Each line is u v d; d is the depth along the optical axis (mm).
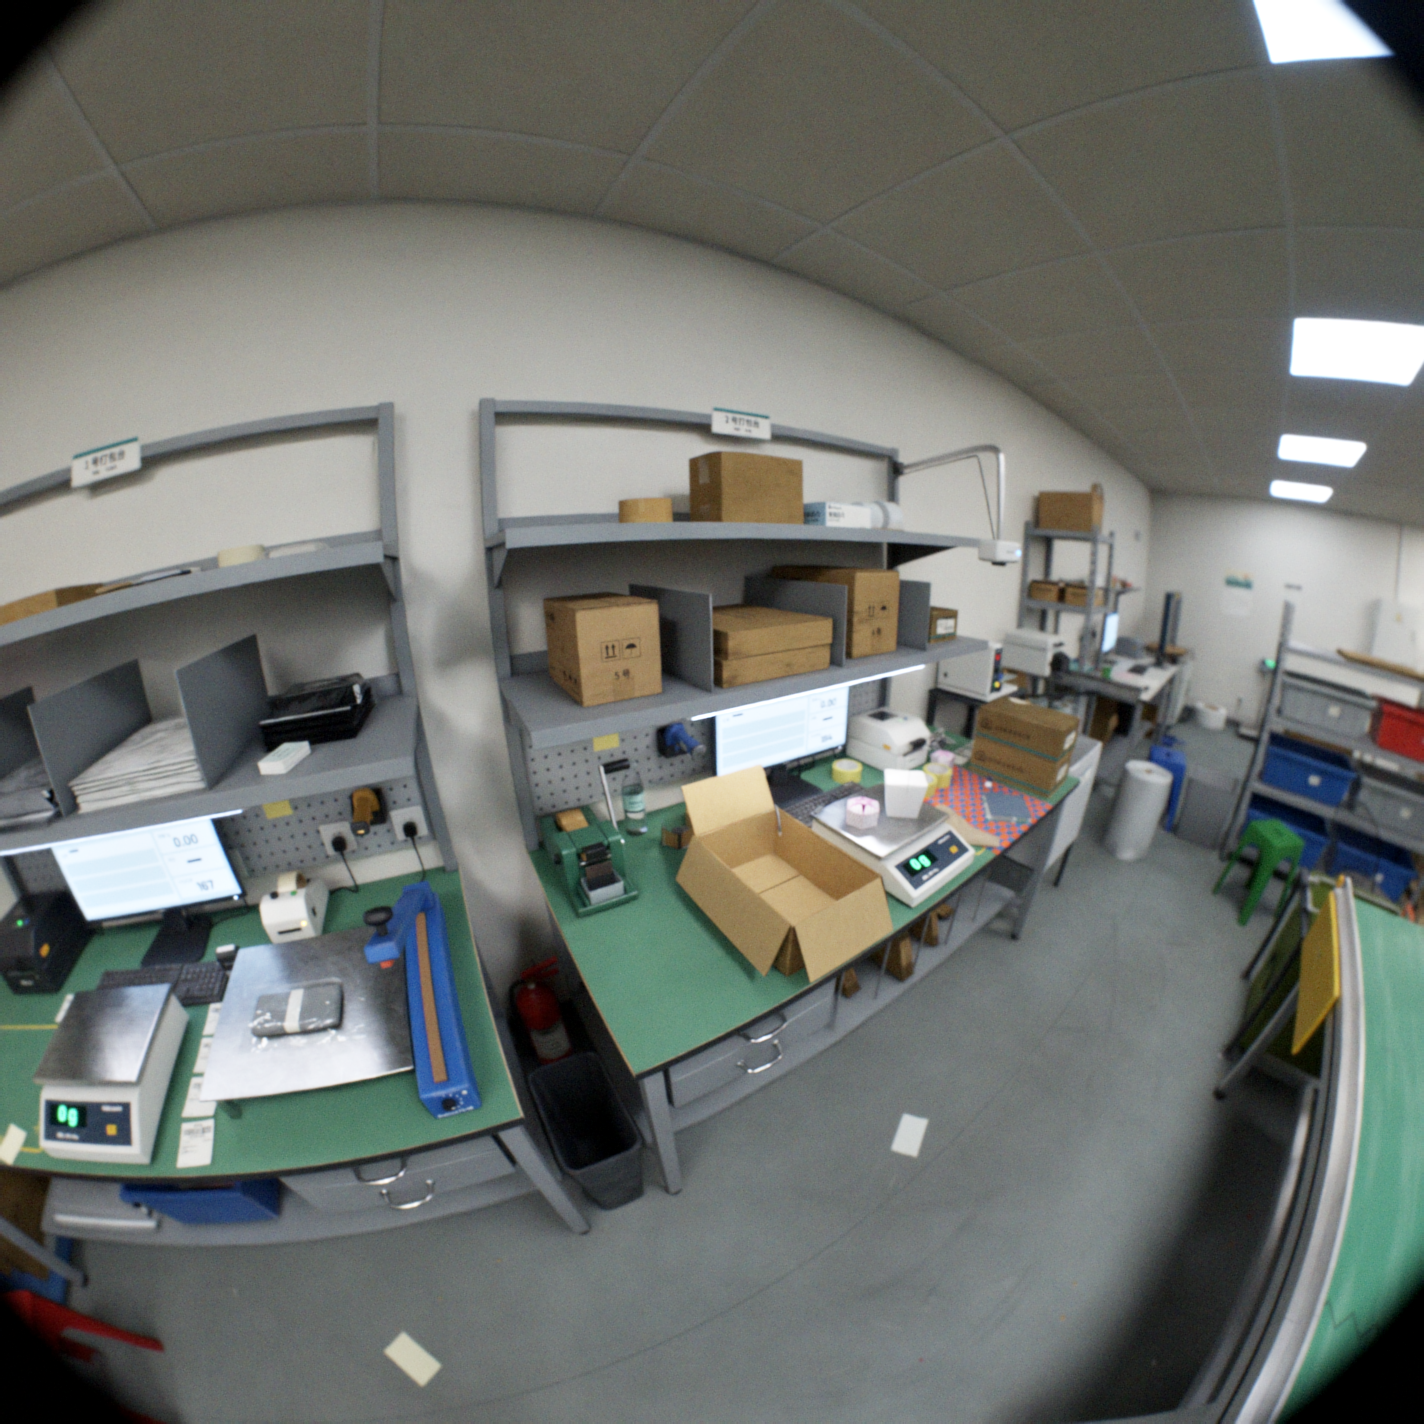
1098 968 1503
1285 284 526
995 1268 591
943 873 1078
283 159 432
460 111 499
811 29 370
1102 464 3085
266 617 868
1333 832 1357
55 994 388
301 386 777
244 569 548
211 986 625
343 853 1021
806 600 1267
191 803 512
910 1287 606
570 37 374
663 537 913
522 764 1233
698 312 1225
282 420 741
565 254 991
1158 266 777
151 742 582
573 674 964
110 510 576
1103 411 2194
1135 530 3927
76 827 381
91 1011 361
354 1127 478
